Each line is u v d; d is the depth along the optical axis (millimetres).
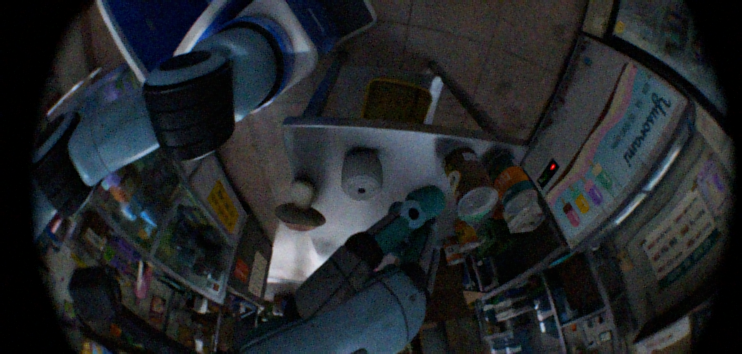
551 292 1131
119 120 95
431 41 845
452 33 811
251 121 1080
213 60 165
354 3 578
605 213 641
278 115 1079
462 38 826
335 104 1072
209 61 160
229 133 236
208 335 1897
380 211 521
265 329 82
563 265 1123
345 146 370
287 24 297
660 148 314
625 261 691
